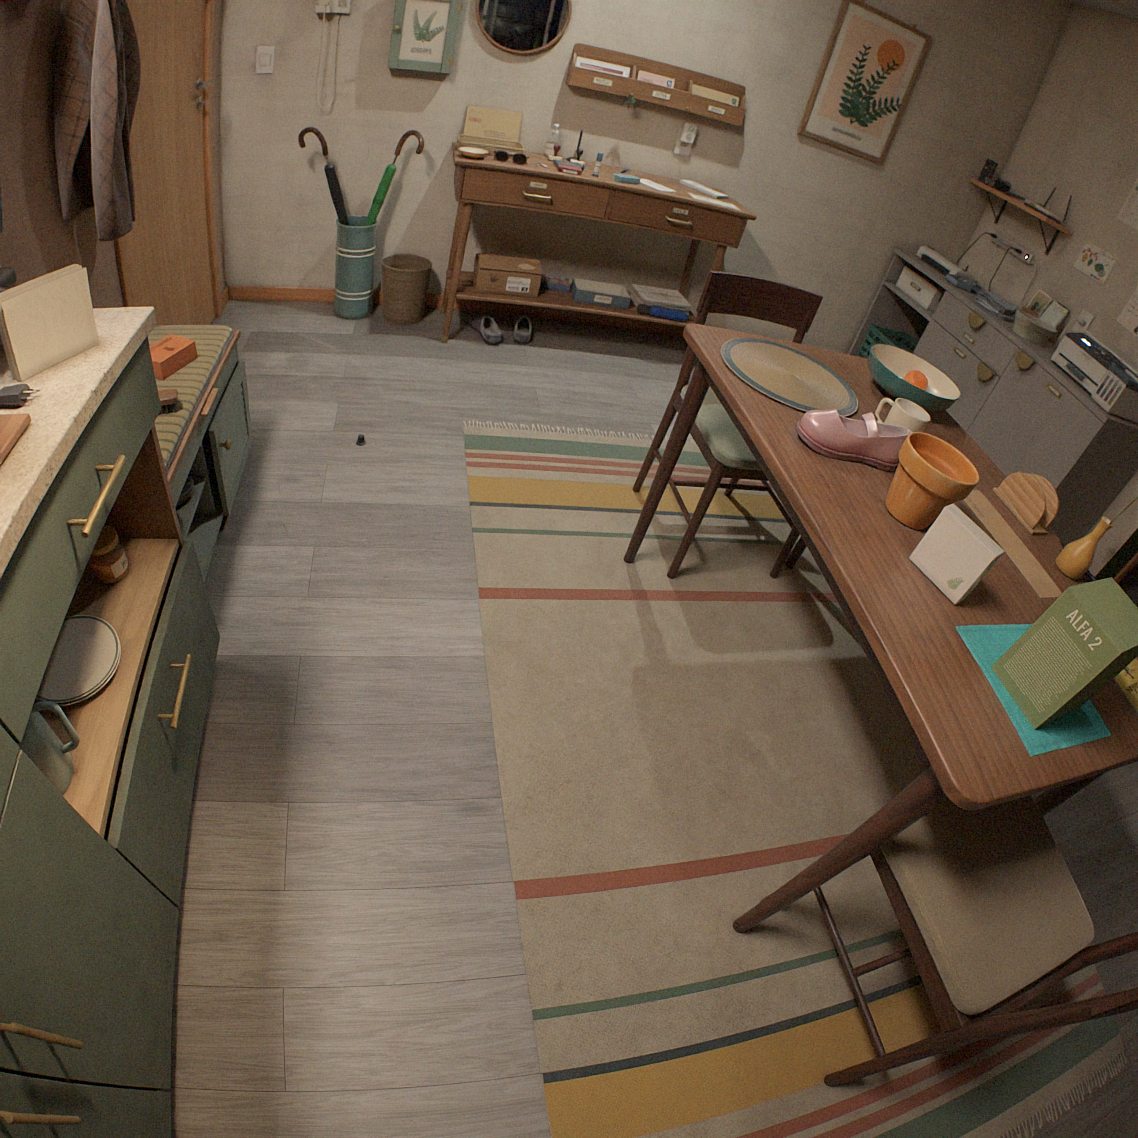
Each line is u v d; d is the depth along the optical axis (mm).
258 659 1448
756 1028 1090
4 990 414
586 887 1244
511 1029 1027
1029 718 765
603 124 2375
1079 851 1504
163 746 962
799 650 1830
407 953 1086
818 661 1815
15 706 520
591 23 2038
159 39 1331
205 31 1641
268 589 1594
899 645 816
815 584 2053
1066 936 836
